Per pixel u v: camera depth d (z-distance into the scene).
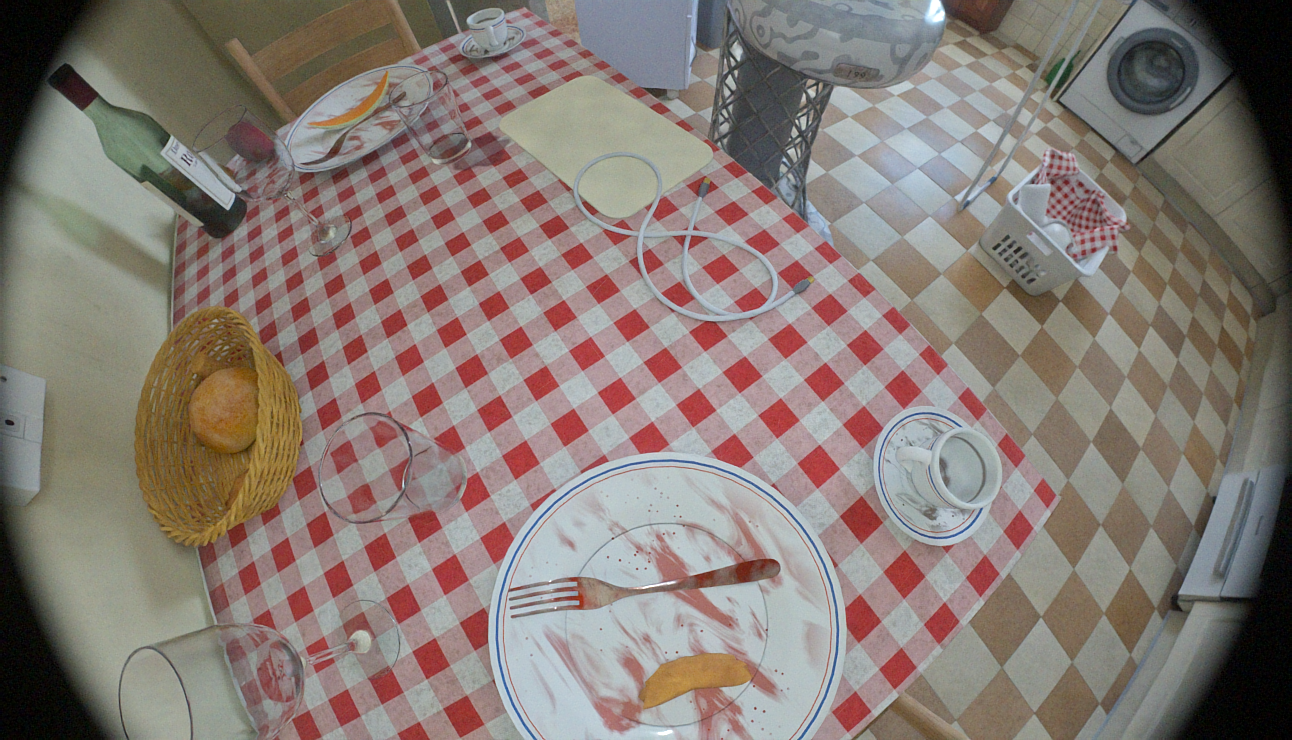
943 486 0.241
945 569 0.268
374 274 0.397
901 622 0.256
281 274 0.408
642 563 0.280
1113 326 1.144
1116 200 1.399
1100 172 1.476
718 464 0.288
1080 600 0.818
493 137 0.473
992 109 1.632
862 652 0.250
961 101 1.648
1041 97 1.709
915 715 0.395
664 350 0.350
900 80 0.452
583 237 0.401
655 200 0.407
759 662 0.249
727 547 0.281
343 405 0.341
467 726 0.239
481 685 0.251
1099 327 1.145
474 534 0.295
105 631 0.173
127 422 0.288
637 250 0.385
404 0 1.179
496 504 0.304
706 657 0.245
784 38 0.444
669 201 0.416
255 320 0.384
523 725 0.223
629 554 0.282
